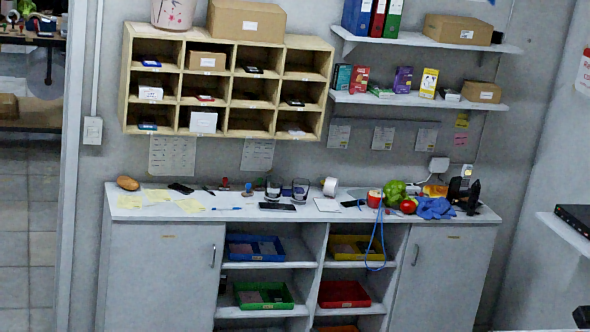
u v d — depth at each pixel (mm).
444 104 3927
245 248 3995
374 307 4183
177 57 3568
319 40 3766
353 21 3710
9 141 6562
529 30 4154
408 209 3954
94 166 3810
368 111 4082
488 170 4404
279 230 4185
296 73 3715
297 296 4178
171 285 3738
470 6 4017
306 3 3790
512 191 4498
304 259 3985
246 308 3979
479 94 4026
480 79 4184
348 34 3703
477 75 4171
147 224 3594
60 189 3854
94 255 3976
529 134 4389
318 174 4138
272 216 3746
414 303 4147
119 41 3627
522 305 4521
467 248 4108
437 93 4089
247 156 3994
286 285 4266
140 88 3514
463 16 4027
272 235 4179
